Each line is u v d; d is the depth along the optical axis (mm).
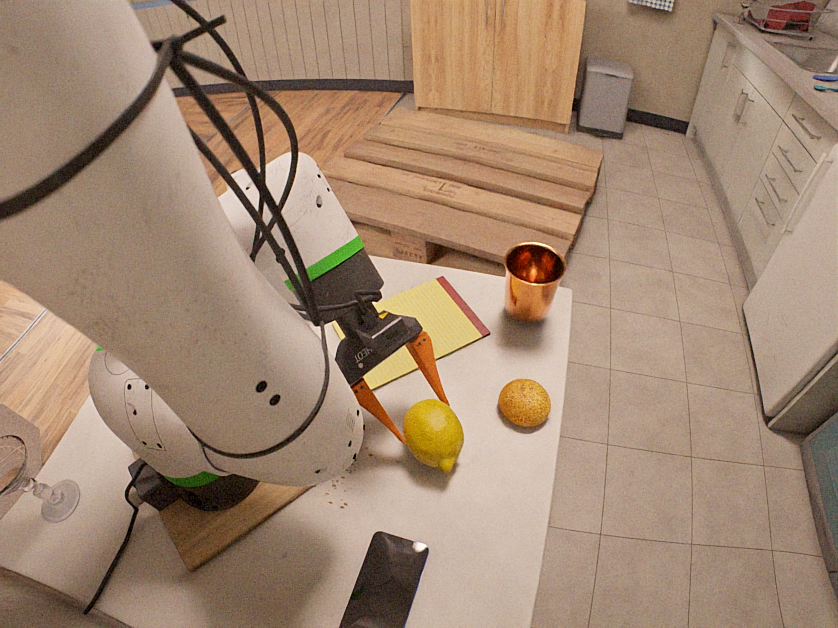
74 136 101
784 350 1311
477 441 618
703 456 1333
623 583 1095
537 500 561
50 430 1383
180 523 520
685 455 1341
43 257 117
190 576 483
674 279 1867
